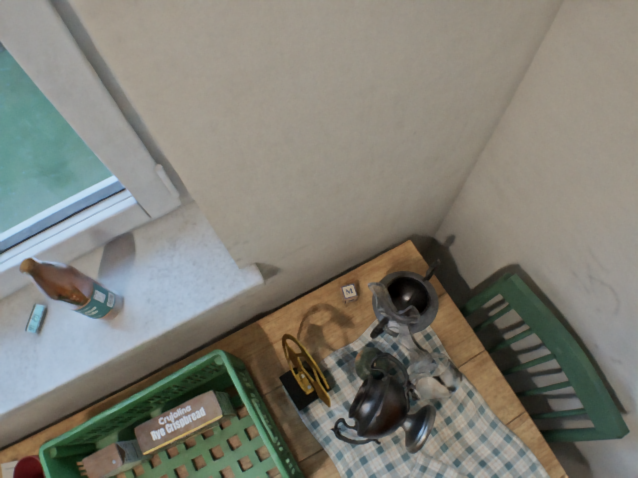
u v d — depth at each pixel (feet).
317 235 2.373
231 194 1.571
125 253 2.284
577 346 2.297
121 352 2.052
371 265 3.039
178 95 1.045
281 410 2.639
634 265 1.839
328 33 1.122
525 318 2.589
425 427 2.219
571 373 2.392
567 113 1.823
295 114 1.359
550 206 2.237
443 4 1.239
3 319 2.136
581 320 2.409
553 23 1.643
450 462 2.462
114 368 2.542
